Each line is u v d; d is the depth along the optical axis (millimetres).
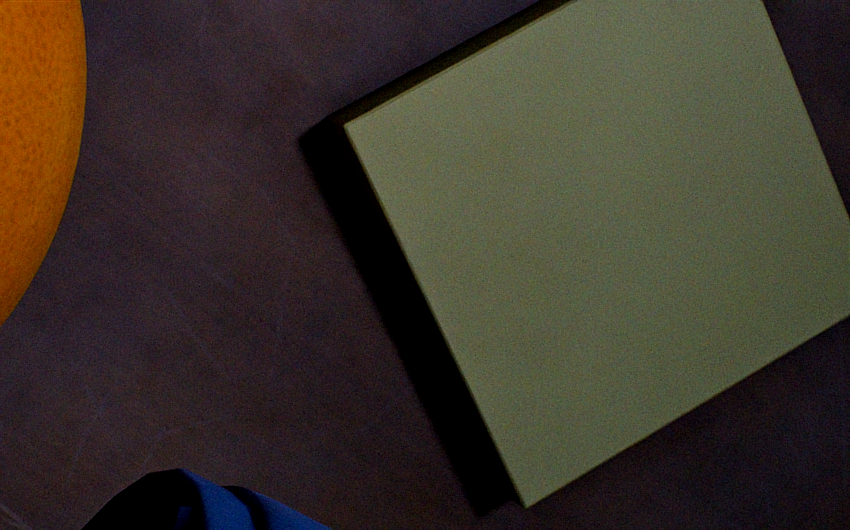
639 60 397
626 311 406
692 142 403
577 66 394
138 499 127
